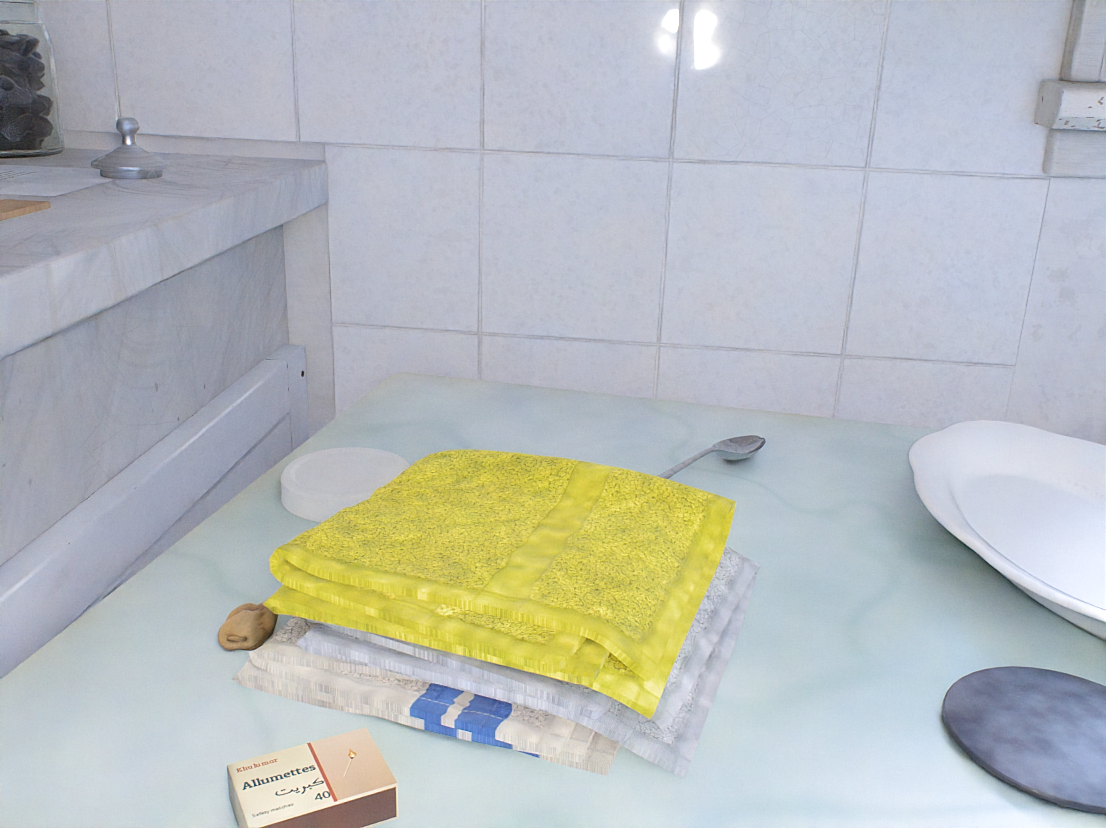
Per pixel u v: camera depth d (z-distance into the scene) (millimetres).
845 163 824
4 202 606
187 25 846
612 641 424
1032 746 426
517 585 455
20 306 465
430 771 411
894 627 524
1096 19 751
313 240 900
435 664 439
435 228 878
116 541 607
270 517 617
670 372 896
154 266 585
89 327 601
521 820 387
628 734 413
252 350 847
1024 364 868
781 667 487
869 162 823
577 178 851
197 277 737
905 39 791
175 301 706
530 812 391
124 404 647
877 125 813
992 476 687
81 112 878
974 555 601
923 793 408
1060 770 413
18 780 398
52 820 379
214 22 842
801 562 586
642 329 886
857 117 812
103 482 629
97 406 616
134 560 630
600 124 835
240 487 786
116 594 529
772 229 847
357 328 914
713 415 809
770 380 889
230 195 685
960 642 513
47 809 384
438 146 855
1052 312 851
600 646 428
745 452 731
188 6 841
